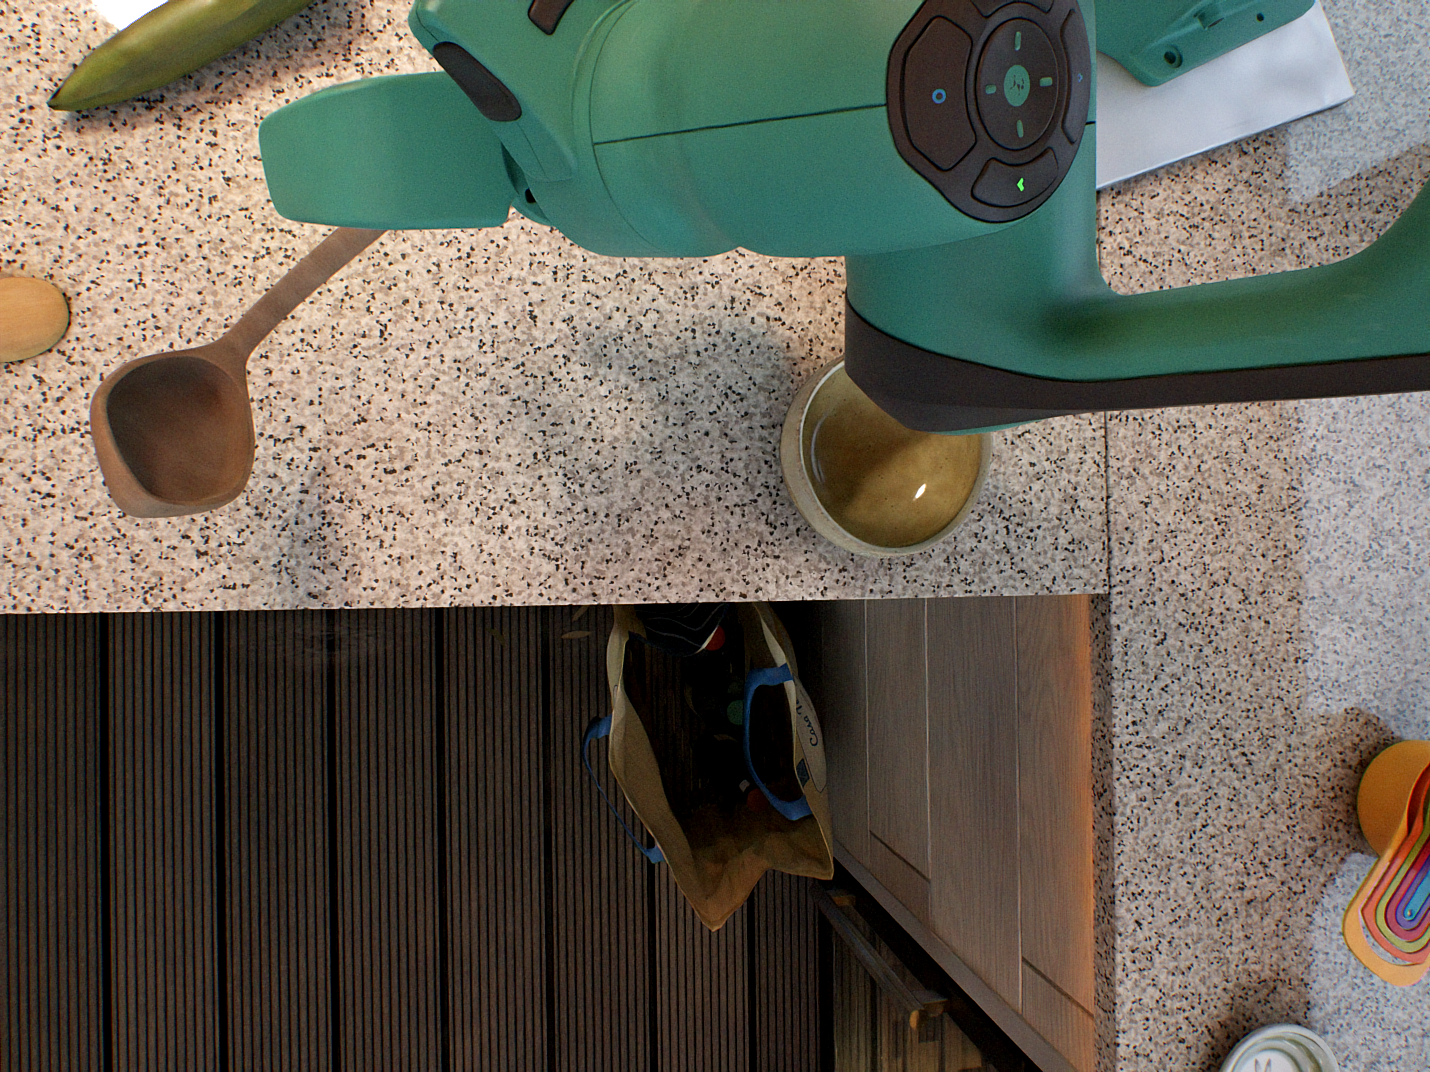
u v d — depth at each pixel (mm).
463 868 1451
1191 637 651
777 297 607
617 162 312
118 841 1366
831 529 531
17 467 526
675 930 1505
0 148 529
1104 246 649
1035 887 807
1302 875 661
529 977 1462
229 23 525
